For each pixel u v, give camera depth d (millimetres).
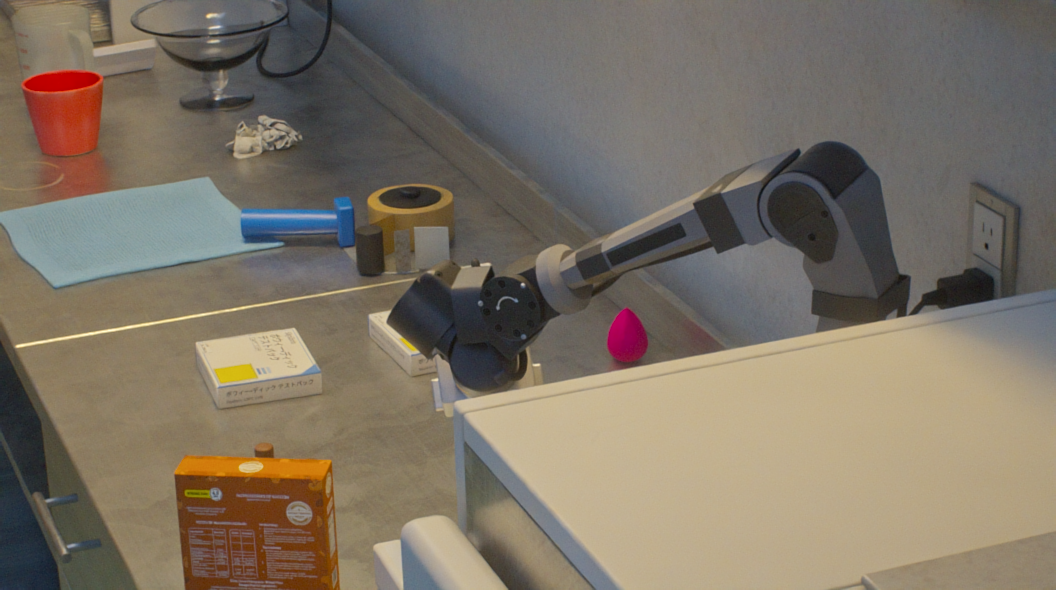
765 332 2491
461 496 1508
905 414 1457
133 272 2836
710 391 1496
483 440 1447
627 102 2735
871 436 1430
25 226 2978
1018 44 1947
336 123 3343
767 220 1760
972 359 1530
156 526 2232
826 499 1356
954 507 1343
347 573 2138
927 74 2091
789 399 1482
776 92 2374
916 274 2169
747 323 2529
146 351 2616
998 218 2005
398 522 2226
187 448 2386
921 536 1312
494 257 2848
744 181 1773
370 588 2111
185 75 3578
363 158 3199
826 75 2268
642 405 1480
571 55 2873
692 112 2571
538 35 2965
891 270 1787
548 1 2914
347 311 2705
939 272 2129
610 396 1494
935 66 2076
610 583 1281
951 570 1260
